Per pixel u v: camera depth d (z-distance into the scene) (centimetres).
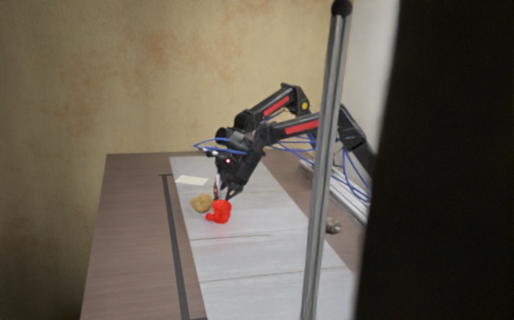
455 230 11.5
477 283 10.9
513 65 9.6
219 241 135.2
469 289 11.1
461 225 11.3
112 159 201.1
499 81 10.0
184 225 144.3
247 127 151.8
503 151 10.0
